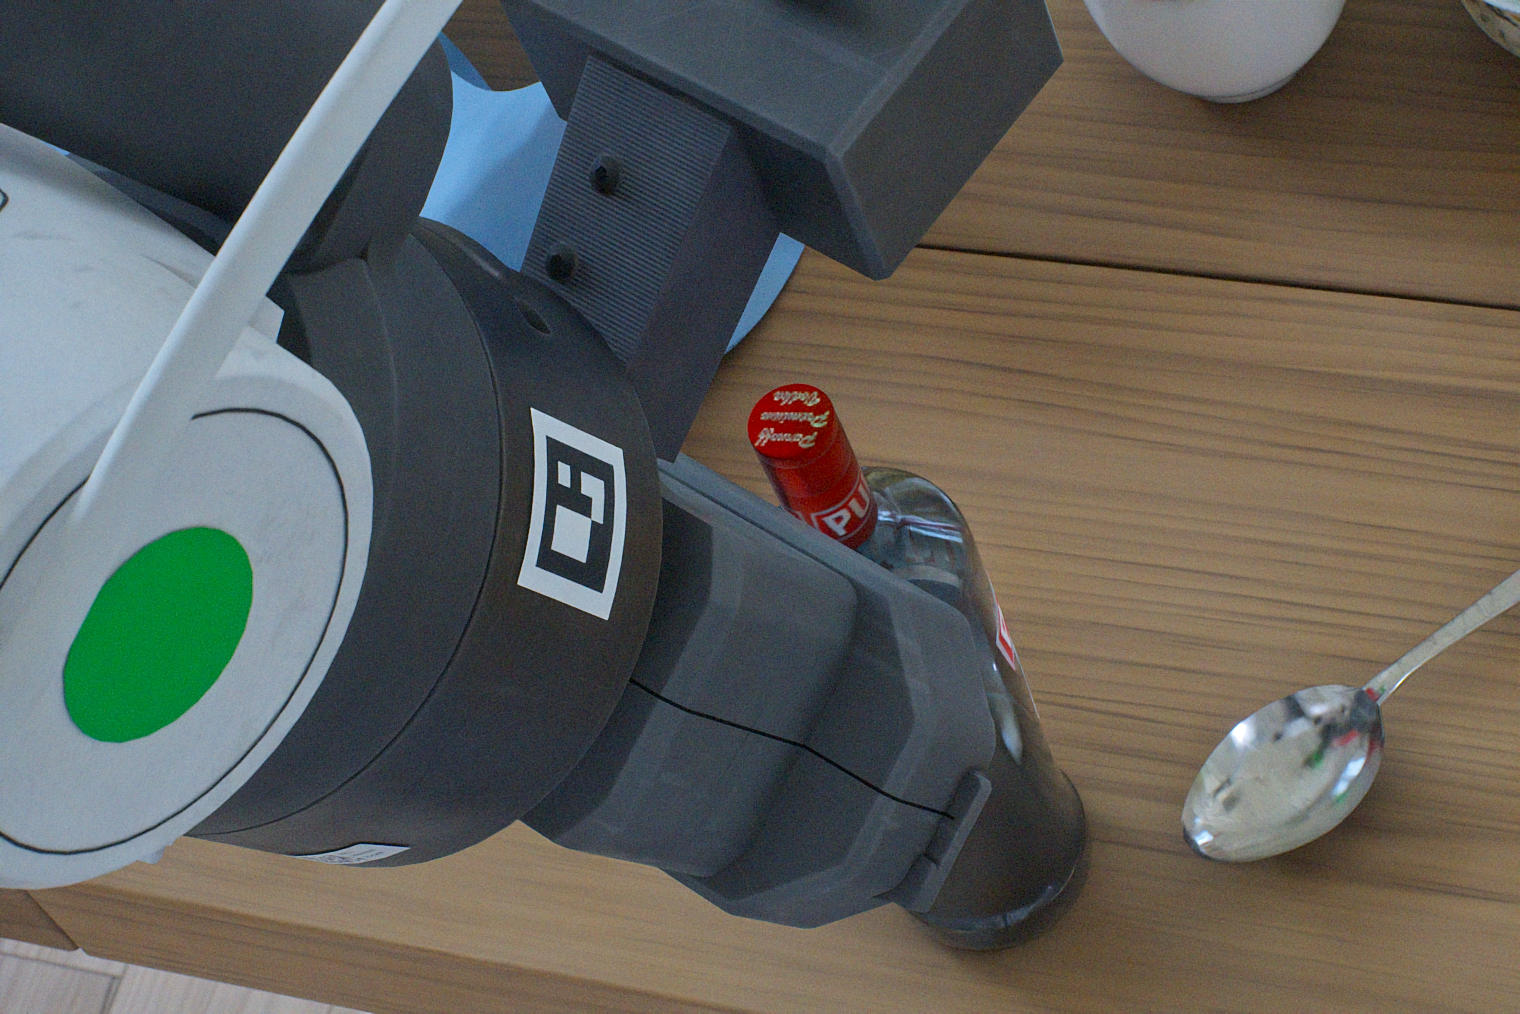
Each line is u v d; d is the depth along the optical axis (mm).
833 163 510
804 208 528
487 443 472
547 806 528
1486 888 688
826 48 518
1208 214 787
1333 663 722
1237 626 732
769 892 553
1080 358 776
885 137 516
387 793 485
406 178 463
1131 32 768
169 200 469
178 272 413
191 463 386
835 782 551
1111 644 737
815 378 791
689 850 545
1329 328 763
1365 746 702
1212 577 739
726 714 533
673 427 547
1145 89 809
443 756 485
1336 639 724
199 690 405
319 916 753
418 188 465
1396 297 765
